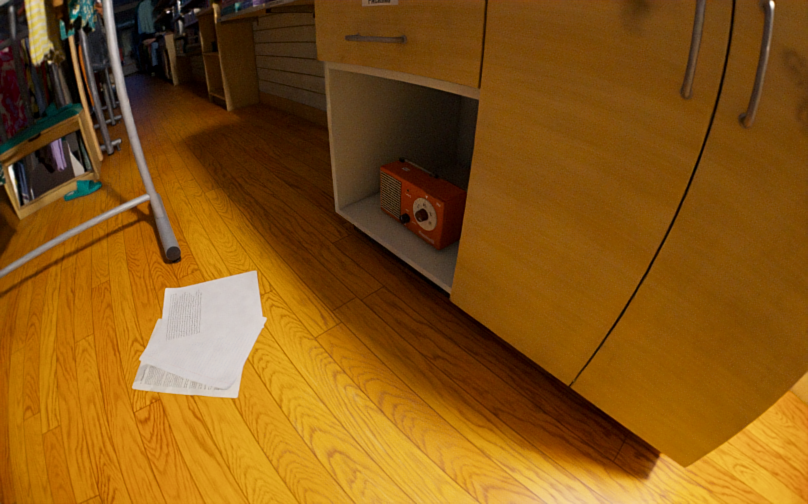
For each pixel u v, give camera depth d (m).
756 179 0.202
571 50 0.318
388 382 0.648
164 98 3.237
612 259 0.390
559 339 0.514
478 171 0.515
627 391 0.429
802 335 0.174
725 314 0.271
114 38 0.622
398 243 0.849
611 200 0.363
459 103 1.105
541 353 0.559
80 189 1.303
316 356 0.694
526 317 0.557
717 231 0.260
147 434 0.502
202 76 3.705
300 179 1.343
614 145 0.332
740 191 0.223
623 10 0.246
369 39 0.512
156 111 2.696
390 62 0.551
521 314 0.564
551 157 0.407
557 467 0.481
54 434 0.430
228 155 1.588
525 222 0.485
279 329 0.749
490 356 0.693
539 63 0.358
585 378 0.494
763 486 0.278
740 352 0.258
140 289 0.827
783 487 0.236
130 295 0.805
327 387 0.635
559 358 0.528
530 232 0.484
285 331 0.745
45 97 1.637
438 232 0.790
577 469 0.471
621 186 0.345
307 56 1.714
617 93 0.301
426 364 0.682
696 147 0.251
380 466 0.508
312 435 0.551
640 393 0.409
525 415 0.576
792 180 0.163
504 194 0.494
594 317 0.444
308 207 1.170
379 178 1.029
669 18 0.211
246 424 0.557
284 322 0.766
